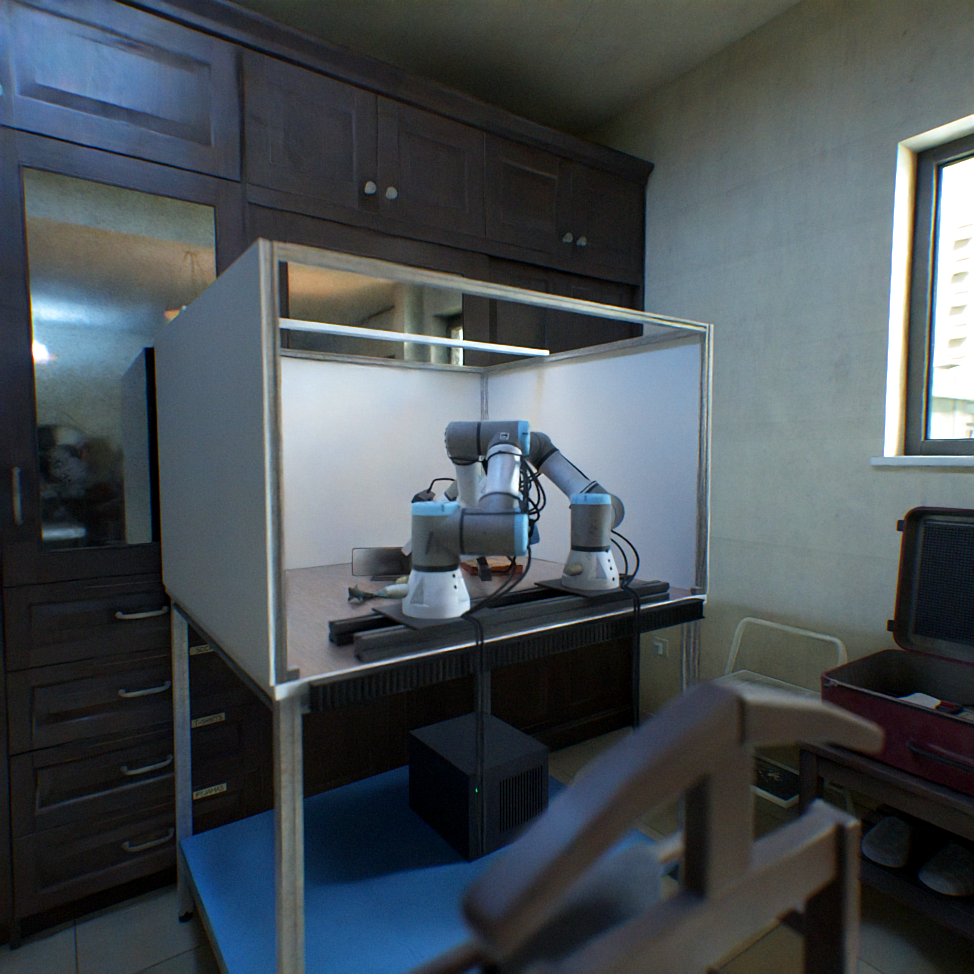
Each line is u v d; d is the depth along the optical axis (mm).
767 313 2371
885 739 1559
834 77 2153
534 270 2532
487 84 2709
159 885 1878
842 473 2169
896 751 1540
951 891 1568
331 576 1794
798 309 2274
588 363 1861
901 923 1738
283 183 1926
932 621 1912
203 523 1277
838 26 2139
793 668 2338
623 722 2937
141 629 1773
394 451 2089
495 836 1659
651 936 443
